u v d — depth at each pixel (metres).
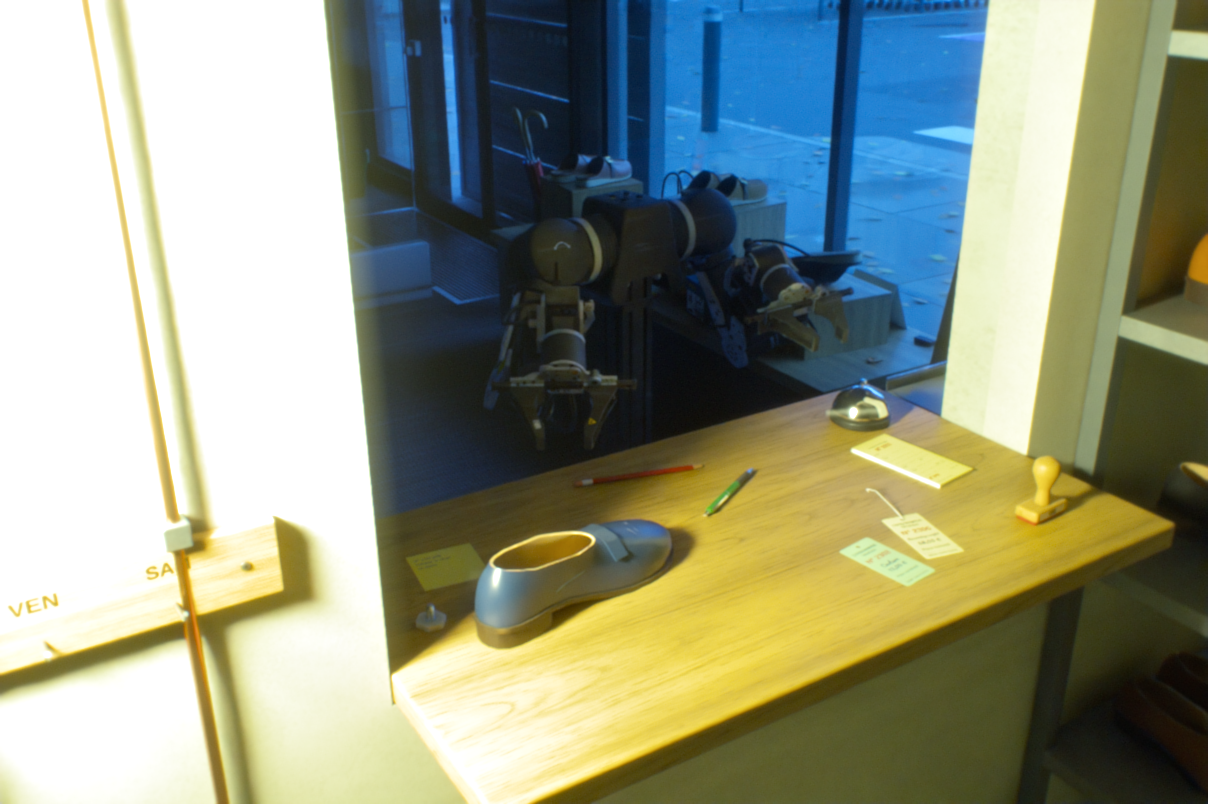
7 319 0.827
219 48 0.841
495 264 5.796
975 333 1.571
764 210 3.780
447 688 1.092
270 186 0.894
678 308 3.764
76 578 0.900
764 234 3.815
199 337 0.904
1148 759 1.748
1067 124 1.380
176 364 0.902
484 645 1.155
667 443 1.581
